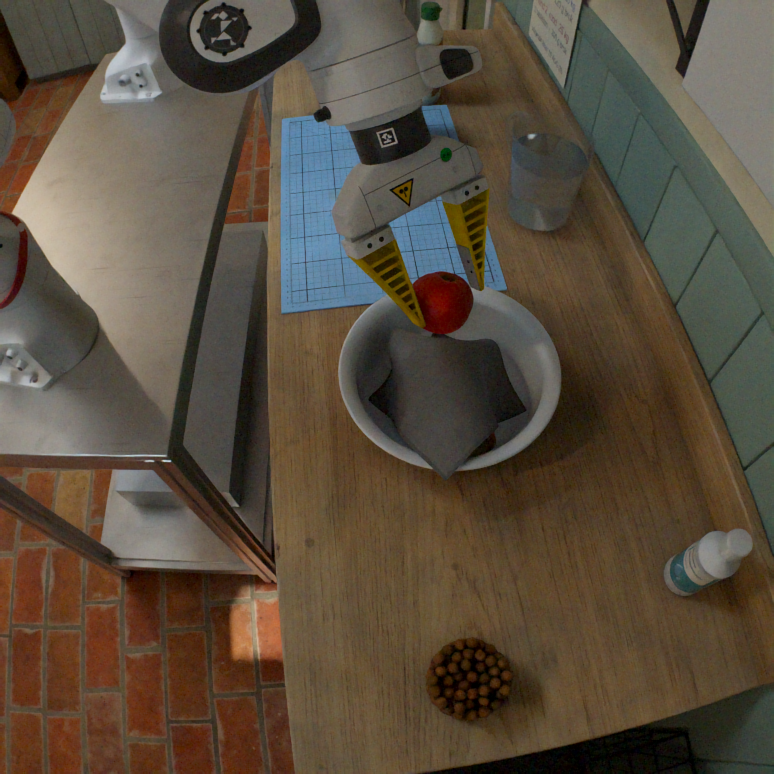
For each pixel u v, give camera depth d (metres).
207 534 1.306
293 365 0.720
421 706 0.515
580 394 0.704
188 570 1.277
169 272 0.875
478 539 0.608
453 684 0.486
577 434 0.675
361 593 0.576
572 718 0.507
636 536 0.608
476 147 0.956
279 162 0.931
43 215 0.955
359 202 0.442
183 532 1.306
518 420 0.671
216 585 1.383
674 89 0.619
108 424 0.733
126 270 0.878
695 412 0.639
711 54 0.319
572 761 1.143
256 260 1.624
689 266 0.649
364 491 0.635
